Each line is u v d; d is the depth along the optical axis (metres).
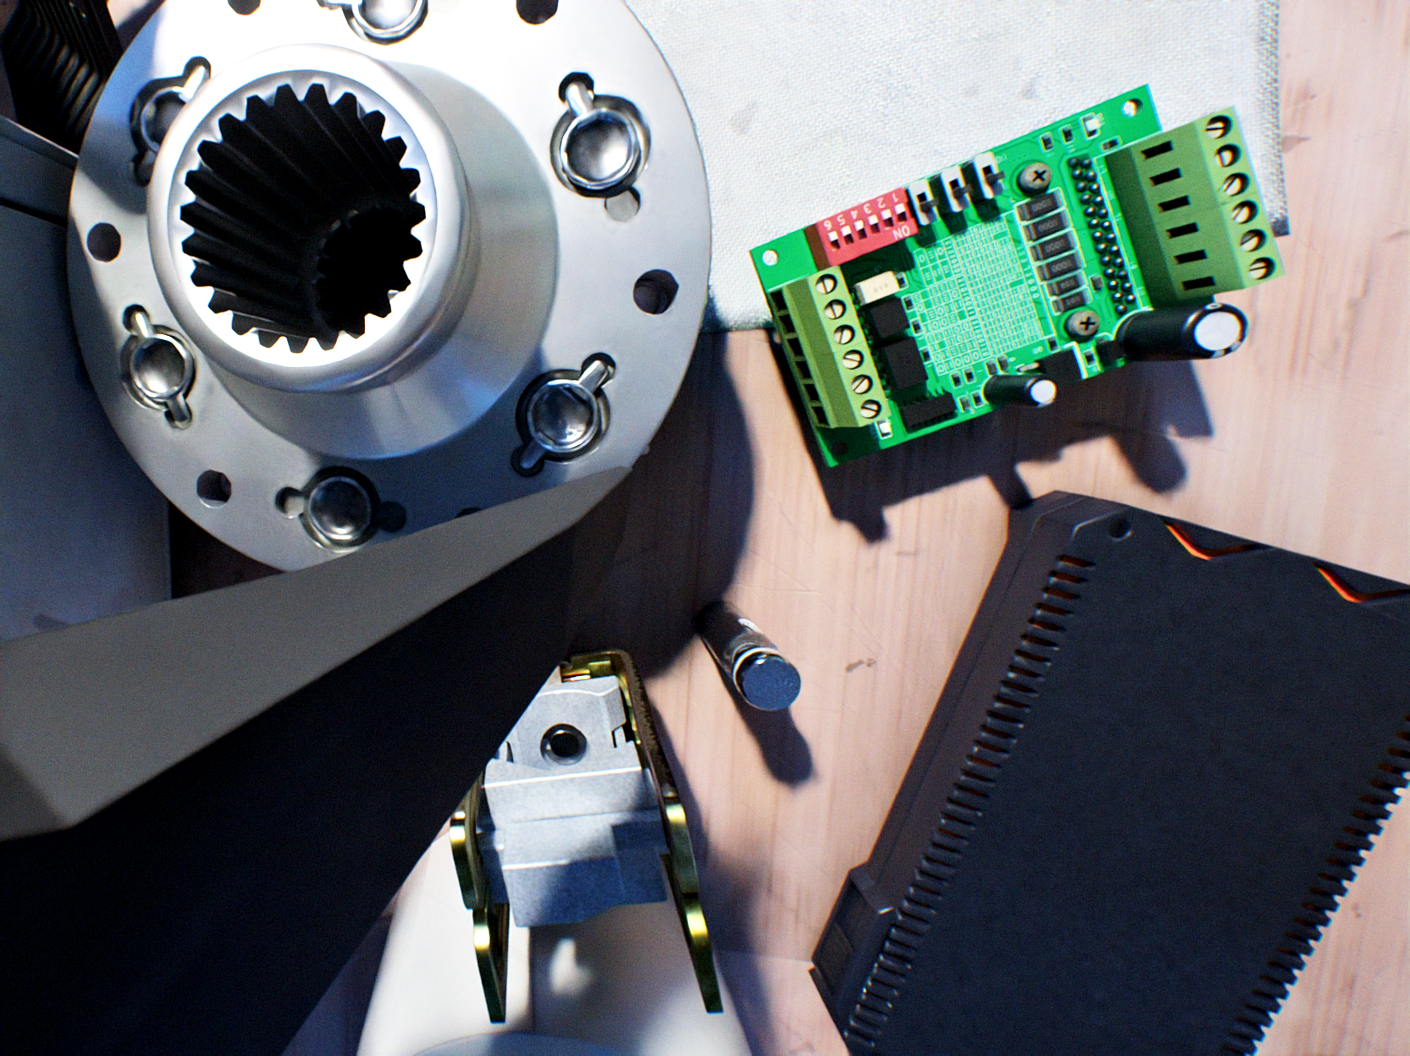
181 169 0.082
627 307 0.103
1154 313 0.116
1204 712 0.124
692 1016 0.119
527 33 0.101
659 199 0.101
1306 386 0.131
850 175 0.139
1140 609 0.124
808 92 0.139
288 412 0.108
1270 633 0.121
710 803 0.160
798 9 0.137
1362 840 0.123
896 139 0.137
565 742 0.134
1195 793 0.126
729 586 0.153
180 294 0.084
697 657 0.156
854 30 0.136
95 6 0.136
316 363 0.082
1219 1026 0.130
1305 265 0.129
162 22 0.110
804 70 0.138
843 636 0.150
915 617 0.148
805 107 0.139
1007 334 0.124
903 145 0.137
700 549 0.153
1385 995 0.141
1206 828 0.127
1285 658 0.121
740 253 0.145
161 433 0.120
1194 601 0.123
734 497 0.151
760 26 0.139
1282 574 0.120
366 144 0.092
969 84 0.134
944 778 0.137
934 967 0.138
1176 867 0.128
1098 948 0.132
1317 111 0.126
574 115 0.102
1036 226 0.121
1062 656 0.127
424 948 0.136
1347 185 0.126
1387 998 0.141
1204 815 0.126
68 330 0.127
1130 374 0.136
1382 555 0.132
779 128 0.140
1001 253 0.123
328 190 0.113
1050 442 0.139
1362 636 0.119
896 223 0.119
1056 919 0.133
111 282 0.118
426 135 0.076
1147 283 0.119
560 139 0.104
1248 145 0.128
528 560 0.050
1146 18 0.128
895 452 0.144
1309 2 0.124
